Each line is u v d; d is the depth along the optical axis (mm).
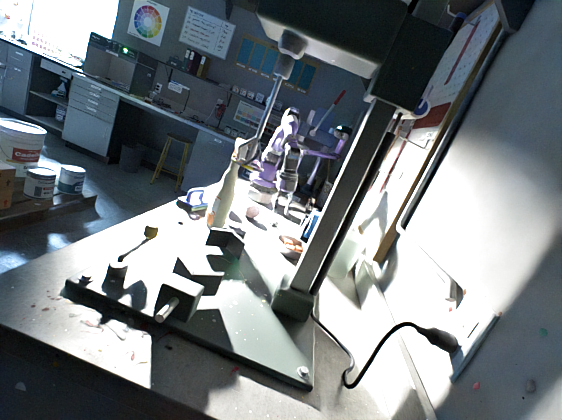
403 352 517
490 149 546
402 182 863
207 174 3474
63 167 2279
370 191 1192
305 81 3640
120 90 3535
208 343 451
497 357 354
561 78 443
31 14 5772
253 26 3583
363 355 592
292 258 905
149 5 3662
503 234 427
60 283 459
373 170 538
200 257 675
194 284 483
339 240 576
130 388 360
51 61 3617
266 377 446
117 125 3549
